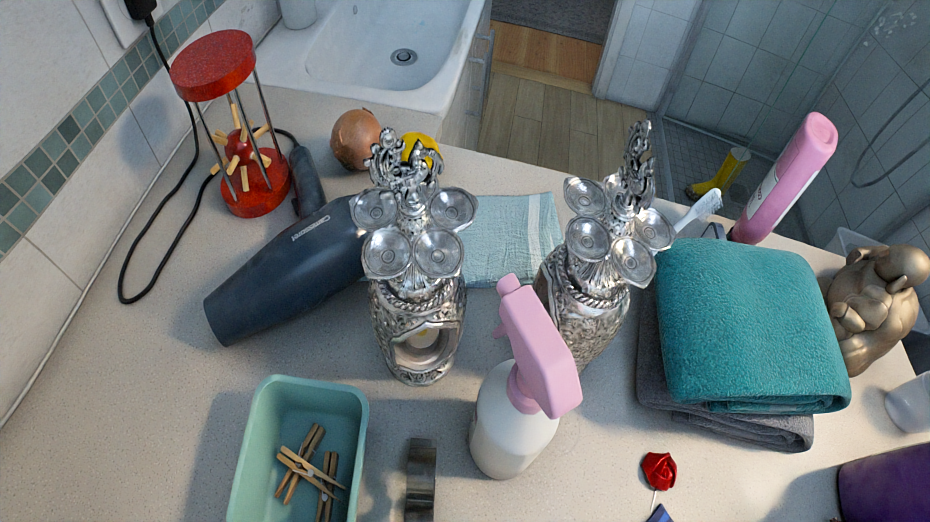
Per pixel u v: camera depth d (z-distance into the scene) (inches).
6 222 13.05
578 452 15.71
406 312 12.85
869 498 13.27
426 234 11.36
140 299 17.47
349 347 17.29
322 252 15.95
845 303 16.88
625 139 79.88
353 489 12.39
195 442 14.62
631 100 84.89
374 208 11.91
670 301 15.74
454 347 15.59
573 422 16.32
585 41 98.25
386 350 14.56
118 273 18.05
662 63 76.97
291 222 20.36
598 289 13.04
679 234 21.76
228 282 15.50
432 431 15.81
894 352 18.76
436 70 36.60
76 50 14.57
